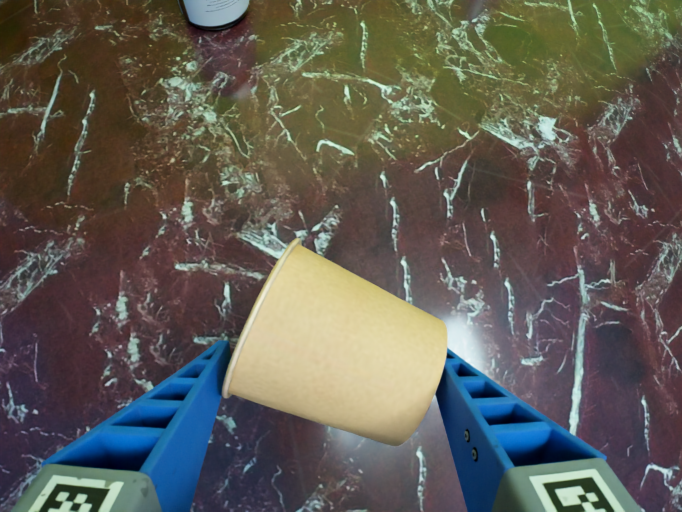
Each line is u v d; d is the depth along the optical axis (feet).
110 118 1.156
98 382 0.960
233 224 1.109
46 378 0.945
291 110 1.225
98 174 1.106
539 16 1.465
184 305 1.036
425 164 1.223
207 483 0.926
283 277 0.402
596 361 1.113
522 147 1.281
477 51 1.373
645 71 1.461
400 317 0.427
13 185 1.069
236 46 1.271
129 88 1.190
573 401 1.074
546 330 1.122
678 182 1.327
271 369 0.384
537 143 1.293
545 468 0.257
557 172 1.271
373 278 1.110
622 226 1.246
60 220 1.058
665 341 1.154
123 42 1.235
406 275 1.122
